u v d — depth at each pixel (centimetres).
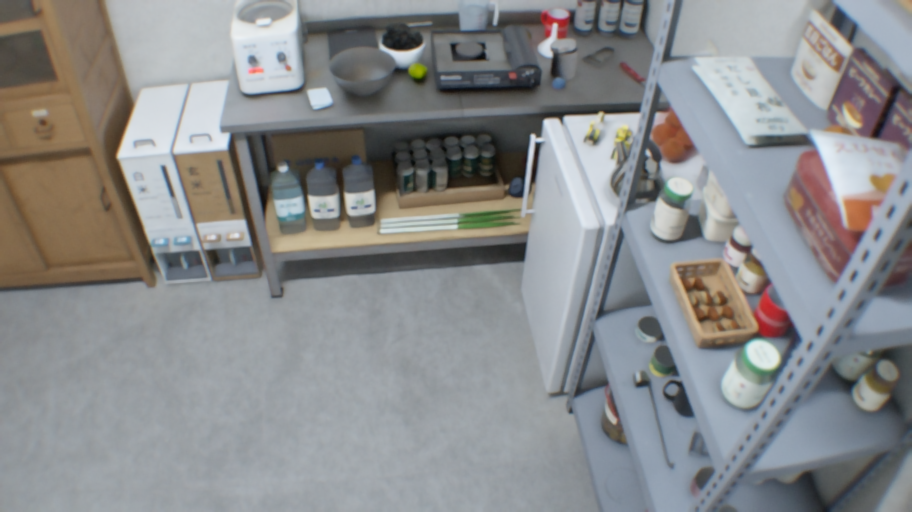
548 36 247.0
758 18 178.7
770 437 110.2
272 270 258.7
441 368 249.8
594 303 199.3
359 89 211.4
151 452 220.4
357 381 244.7
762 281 149.2
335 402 238.3
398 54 221.8
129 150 225.1
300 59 214.2
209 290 270.9
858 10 77.1
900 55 70.8
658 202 158.7
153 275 269.5
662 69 139.4
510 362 252.6
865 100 117.3
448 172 280.1
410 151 279.4
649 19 253.6
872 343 93.8
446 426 233.5
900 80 117.8
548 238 220.1
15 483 206.8
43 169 226.0
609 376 190.5
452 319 265.5
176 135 234.1
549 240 219.0
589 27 249.3
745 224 111.8
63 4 190.4
